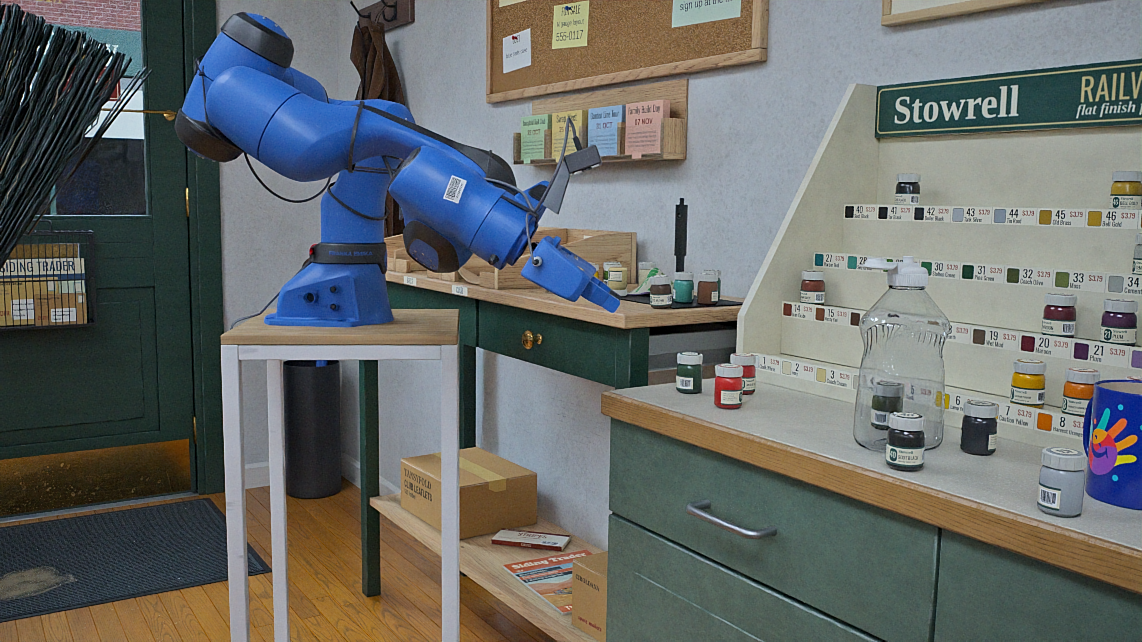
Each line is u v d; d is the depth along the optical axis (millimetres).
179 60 3283
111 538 2999
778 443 1037
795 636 1040
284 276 3561
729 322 1795
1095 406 851
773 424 1126
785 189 1719
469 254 1276
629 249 2049
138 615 2464
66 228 3151
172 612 2487
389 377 3316
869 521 947
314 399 3409
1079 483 793
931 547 888
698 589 1175
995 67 1363
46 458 3191
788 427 1112
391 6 3056
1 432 3121
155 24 3229
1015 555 816
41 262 3115
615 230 2160
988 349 1149
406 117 1630
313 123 1254
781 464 1029
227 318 3465
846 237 1480
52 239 3008
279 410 1902
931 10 1424
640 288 1804
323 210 1679
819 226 1457
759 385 1366
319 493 3455
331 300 1665
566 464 2385
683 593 1200
